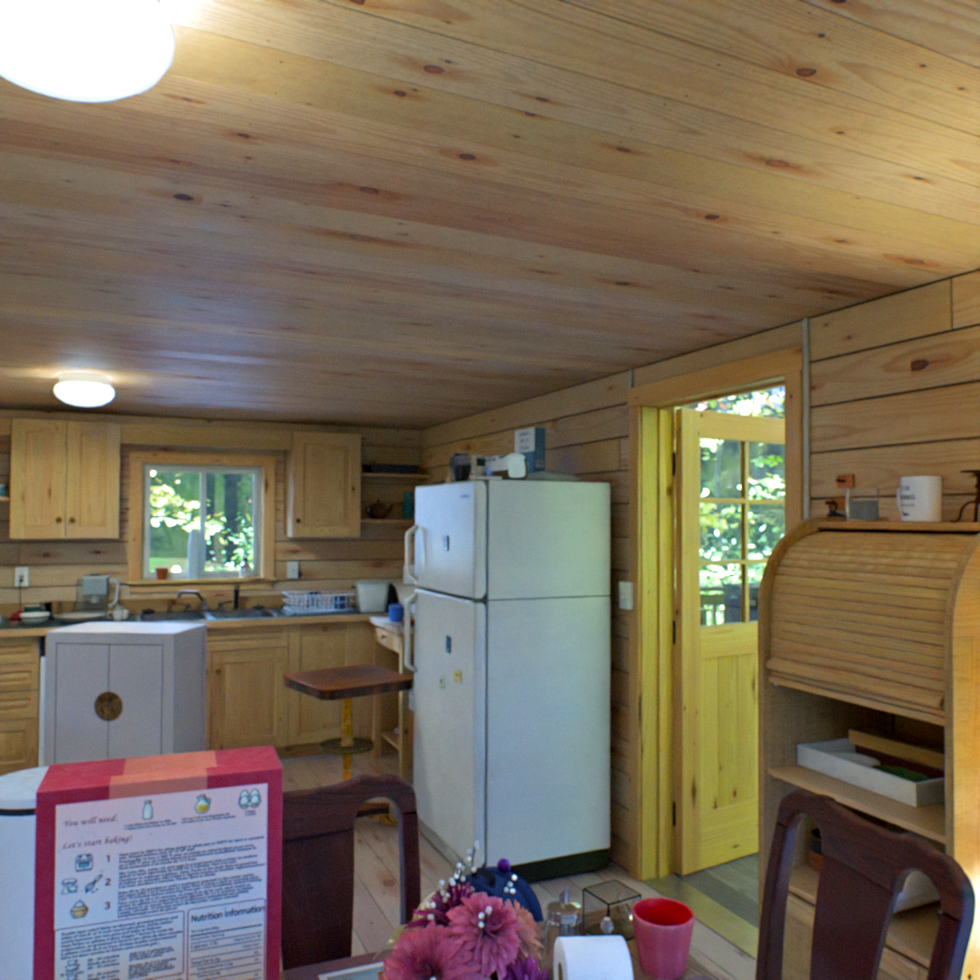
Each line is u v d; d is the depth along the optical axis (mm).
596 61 1211
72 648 3785
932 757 2065
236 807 1175
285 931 1510
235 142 1478
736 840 3758
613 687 3768
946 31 1132
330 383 4119
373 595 5513
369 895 3396
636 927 1419
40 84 1023
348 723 4140
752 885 3497
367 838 4000
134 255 2119
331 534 5611
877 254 2081
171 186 1676
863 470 2521
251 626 5138
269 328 2929
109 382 3989
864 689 1906
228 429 5376
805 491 2716
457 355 3396
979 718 1743
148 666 3758
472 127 1417
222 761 1225
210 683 5034
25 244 2038
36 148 1506
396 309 2654
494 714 3433
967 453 2213
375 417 5499
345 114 1373
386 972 979
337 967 1423
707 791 3679
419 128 1421
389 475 5848
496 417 4980
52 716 3784
